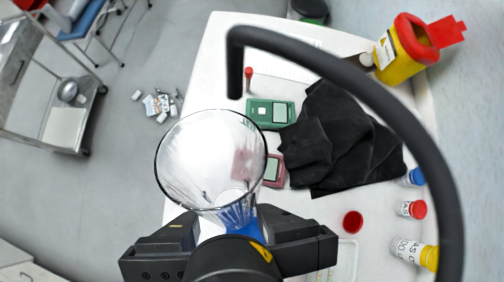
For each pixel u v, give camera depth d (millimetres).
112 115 1296
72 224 1099
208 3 1580
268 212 180
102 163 1216
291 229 127
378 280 339
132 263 101
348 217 355
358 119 351
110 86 1345
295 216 165
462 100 304
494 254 193
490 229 212
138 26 1488
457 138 317
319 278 333
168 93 1356
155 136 1284
